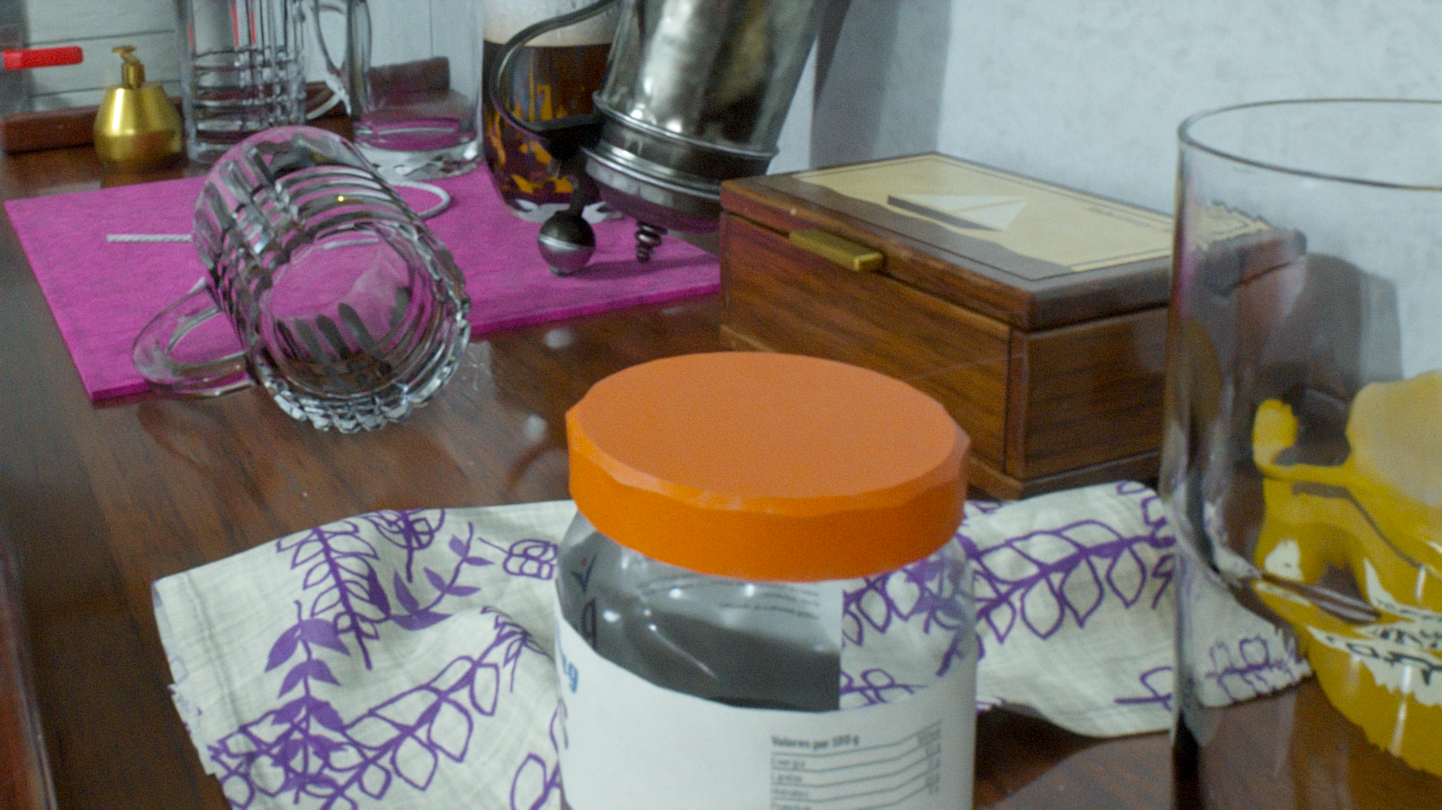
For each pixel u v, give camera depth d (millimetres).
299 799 331
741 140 651
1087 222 497
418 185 889
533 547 428
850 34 720
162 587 407
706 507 218
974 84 641
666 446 236
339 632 372
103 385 588
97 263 765
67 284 730
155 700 375
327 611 379
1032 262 456
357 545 408
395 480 497
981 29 633
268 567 403
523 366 597
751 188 568
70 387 600
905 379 486
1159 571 375
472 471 501
